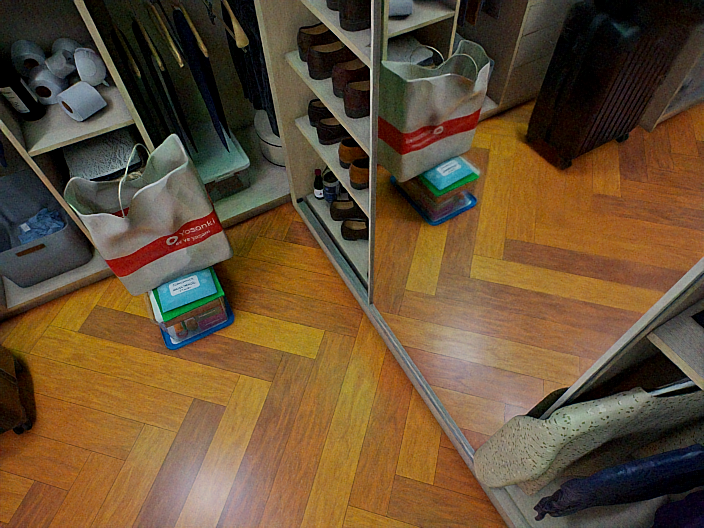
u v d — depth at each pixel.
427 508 1.559
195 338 1.912
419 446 1.671
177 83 2.210
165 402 1.780
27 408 1.778
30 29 1.784
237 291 2.059
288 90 1.781
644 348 0.904
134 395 1.798
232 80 2.339
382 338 1.910
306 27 1.597
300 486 1.604
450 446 1.670
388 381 1.811
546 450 0.917
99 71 1.672
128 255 1.583
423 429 1.705
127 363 1.874
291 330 1.945
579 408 0.864
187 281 1.772
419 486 1.597
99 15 1.861
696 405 0.877
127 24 1.932
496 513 1.548
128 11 1.901
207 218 1.680
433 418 1.727
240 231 2.256
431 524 1.532
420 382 1.729
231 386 1.811
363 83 1.440
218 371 1.847
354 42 1.180
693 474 1.025
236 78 2.342
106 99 1.688
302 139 1.991
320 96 1.526
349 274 2.011
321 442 1.685
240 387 1.808
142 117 2.242
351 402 1.766
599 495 0.989
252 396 1.787
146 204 1.500
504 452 1.081
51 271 1.980
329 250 2.087
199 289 1.755
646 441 1.064
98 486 1.617
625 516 1.460
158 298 1.786
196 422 1.734
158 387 1.814
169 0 1.946
